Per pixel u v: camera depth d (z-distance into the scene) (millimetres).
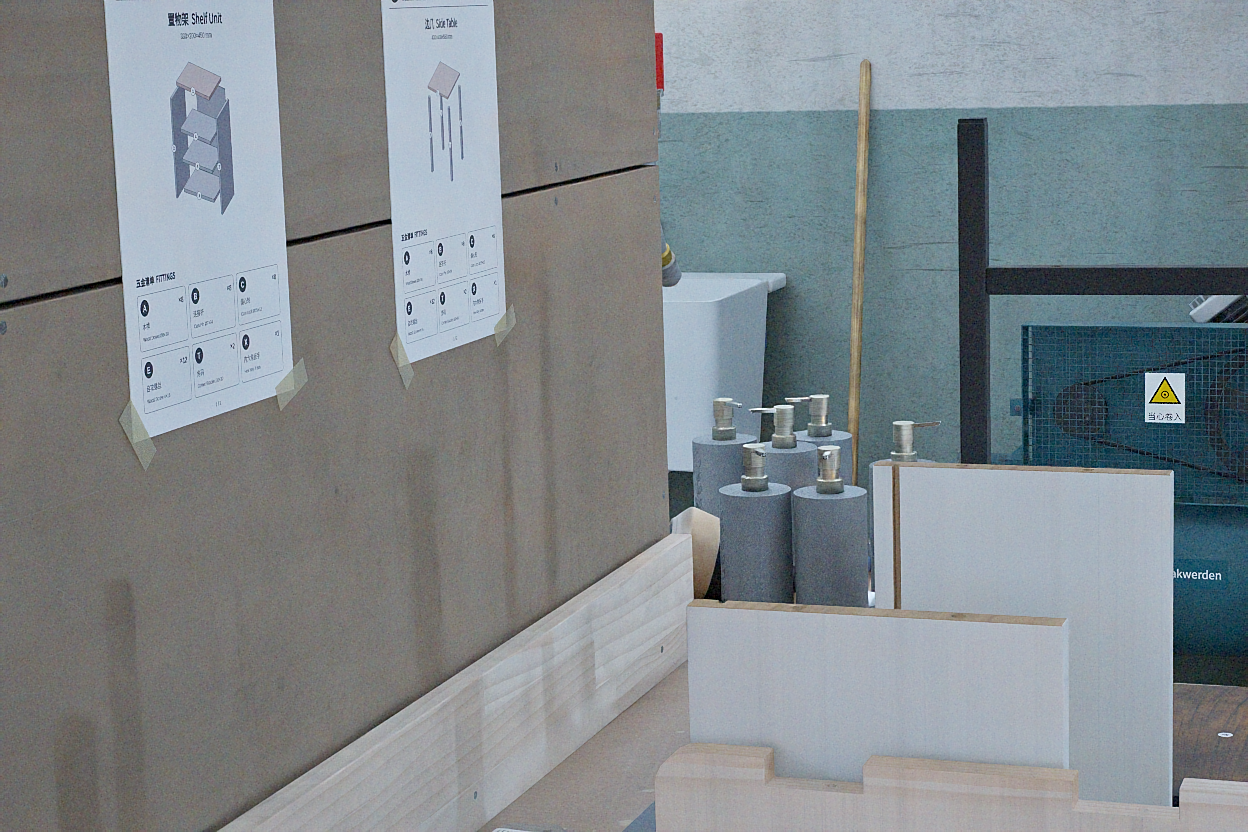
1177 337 4532
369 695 1826
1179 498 4543
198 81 1565
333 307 1754
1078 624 1664
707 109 5253
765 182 5237
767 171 5231
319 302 1734
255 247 1642
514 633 2089
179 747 1567
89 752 1467
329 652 1762
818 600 2542
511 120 2054
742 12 5192
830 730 1303
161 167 1526
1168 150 4945
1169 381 4474
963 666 1273
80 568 1453
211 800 1607
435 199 1911
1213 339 4511
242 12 1617
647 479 2399
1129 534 1642
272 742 1685
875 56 5113
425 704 1867
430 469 1918
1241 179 4907
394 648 1865
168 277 1537
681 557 2401
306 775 1703
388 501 1848
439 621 1942
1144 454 4557
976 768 1226
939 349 5171
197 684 1586
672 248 5331
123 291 1489
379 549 1836
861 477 5274
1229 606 4547
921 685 1282
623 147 2311
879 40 5104
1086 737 1675
